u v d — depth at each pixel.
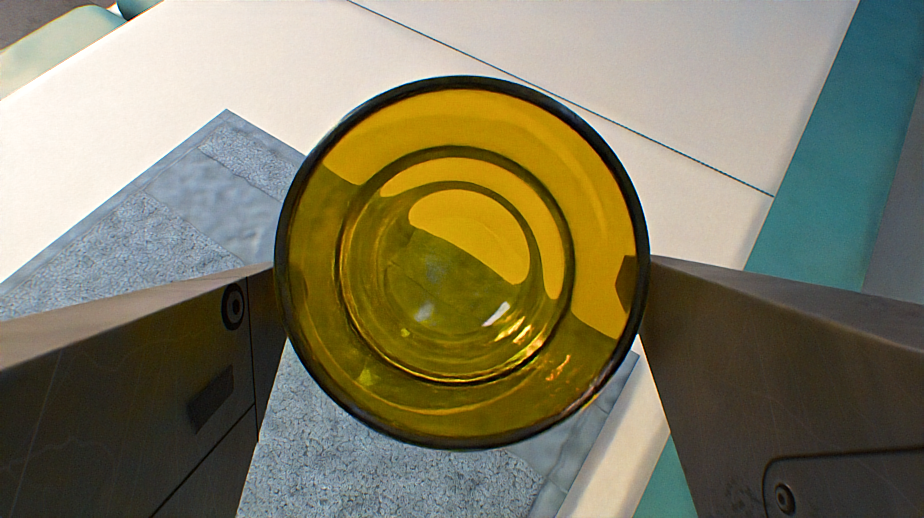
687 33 0.399
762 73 0.376
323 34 0.392
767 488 0.063
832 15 0.415
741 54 0.387
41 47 0.382
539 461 0.230
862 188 0.321
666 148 0.335
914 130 0.515
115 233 0.291
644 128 0.345
